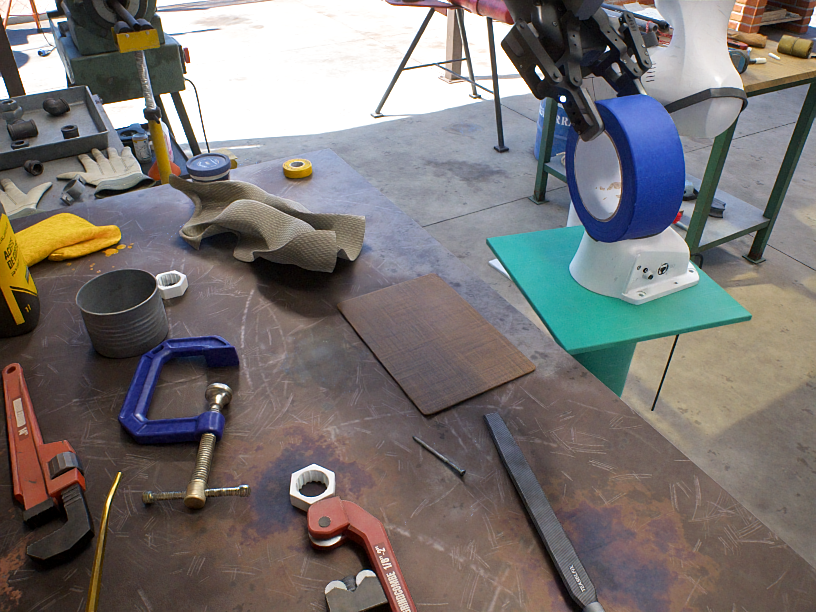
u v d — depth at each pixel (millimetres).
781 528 1635
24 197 1255
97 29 2176
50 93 1661
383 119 3872
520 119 3888
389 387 796
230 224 1017
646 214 499
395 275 991
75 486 643
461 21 3680
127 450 713
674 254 1077
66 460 661
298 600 577
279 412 762
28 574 592
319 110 3990
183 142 3594
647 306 1065
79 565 600
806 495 1716
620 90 549
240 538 627
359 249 1034
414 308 919
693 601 575
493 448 720
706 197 2211
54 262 1017
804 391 2037
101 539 411
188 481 681
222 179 1171
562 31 519
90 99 1634
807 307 2396
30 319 870
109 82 2286
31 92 4294
